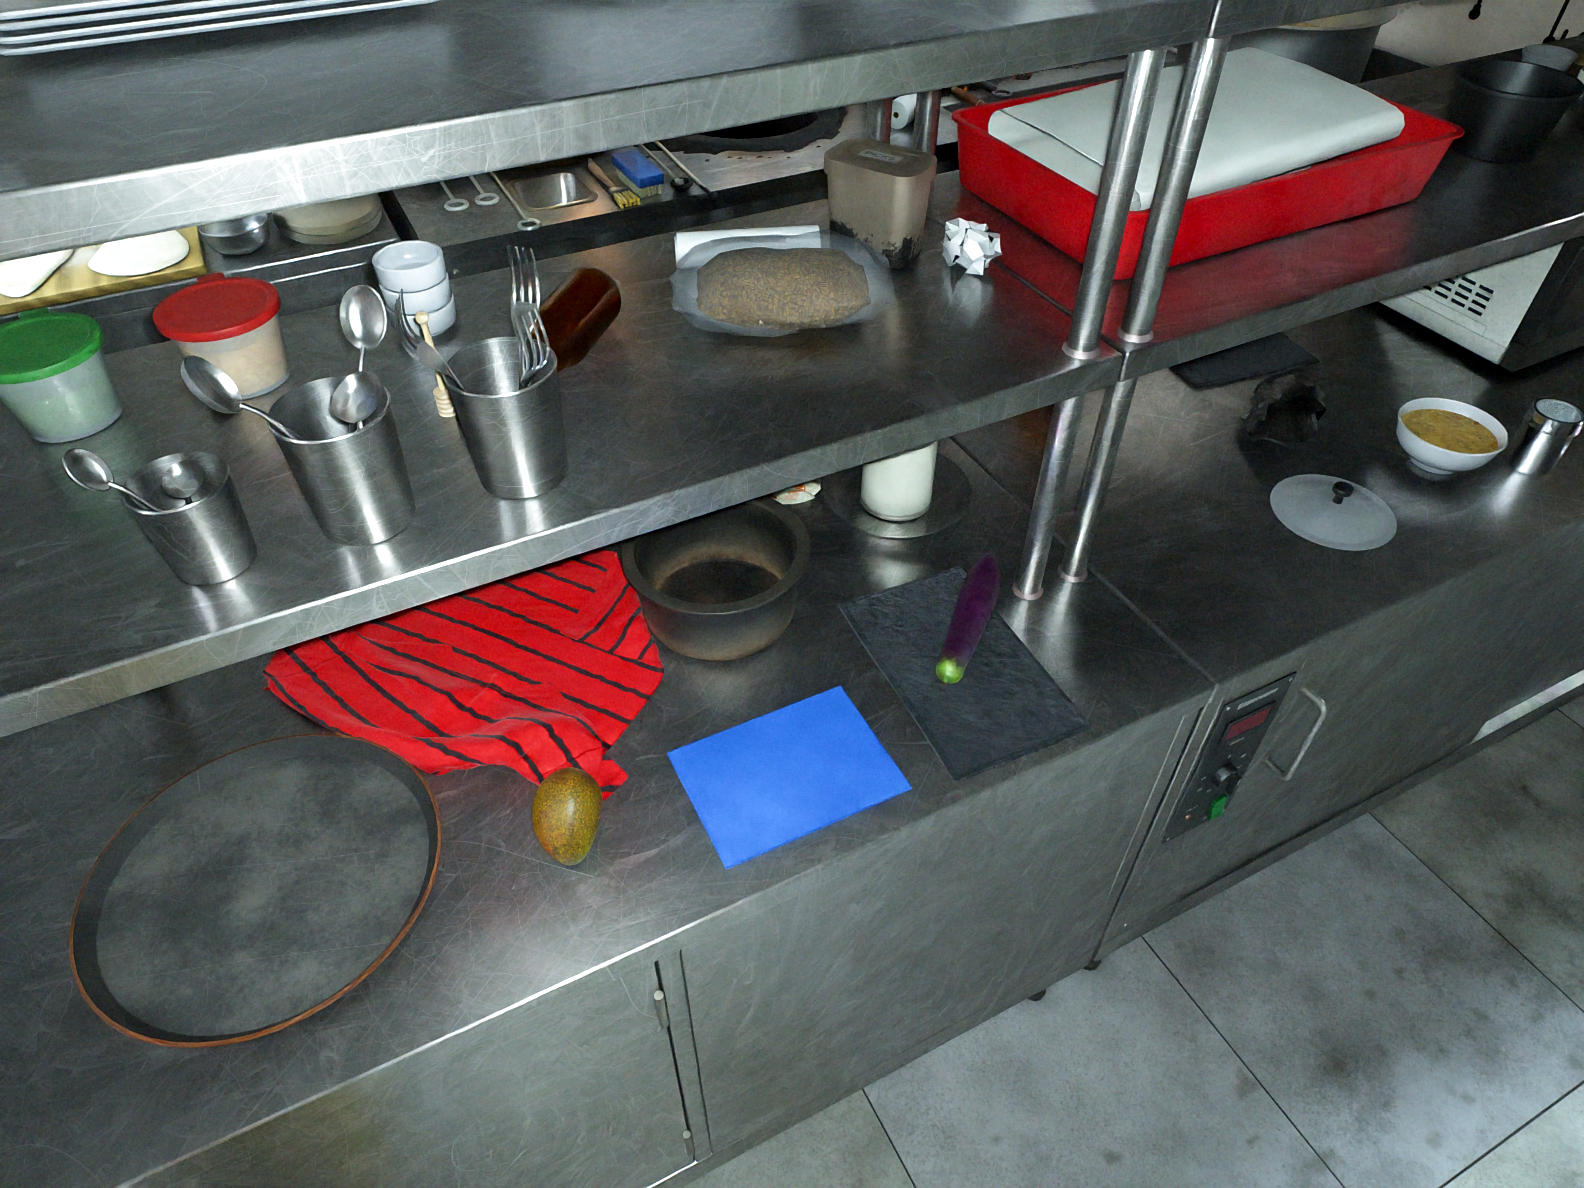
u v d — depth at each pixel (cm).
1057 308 117.9
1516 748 222.3
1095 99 132.4
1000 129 135.1
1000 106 138.8
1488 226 132.3
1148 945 190.0
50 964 98.3
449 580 87.3
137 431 99.7
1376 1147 164.9
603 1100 118.5
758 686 123.5
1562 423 146.7
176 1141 87.0
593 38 76.8
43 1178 84.9
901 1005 144.1
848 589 135.6
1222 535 143.4
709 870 105.6
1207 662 126.2
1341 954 188.5
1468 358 177.1
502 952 99.2
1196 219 119.3
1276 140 124.0
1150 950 189.0
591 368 107.9
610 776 113.3
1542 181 142.6
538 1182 124.7
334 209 208.2
